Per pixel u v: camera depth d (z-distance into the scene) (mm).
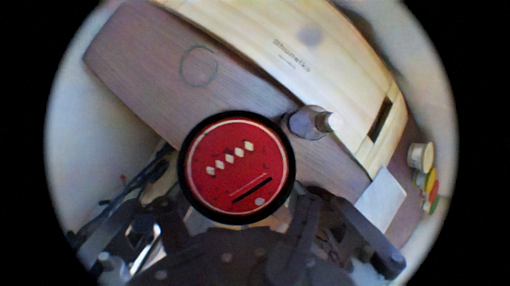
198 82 181
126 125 452
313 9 168
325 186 224
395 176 252
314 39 175
